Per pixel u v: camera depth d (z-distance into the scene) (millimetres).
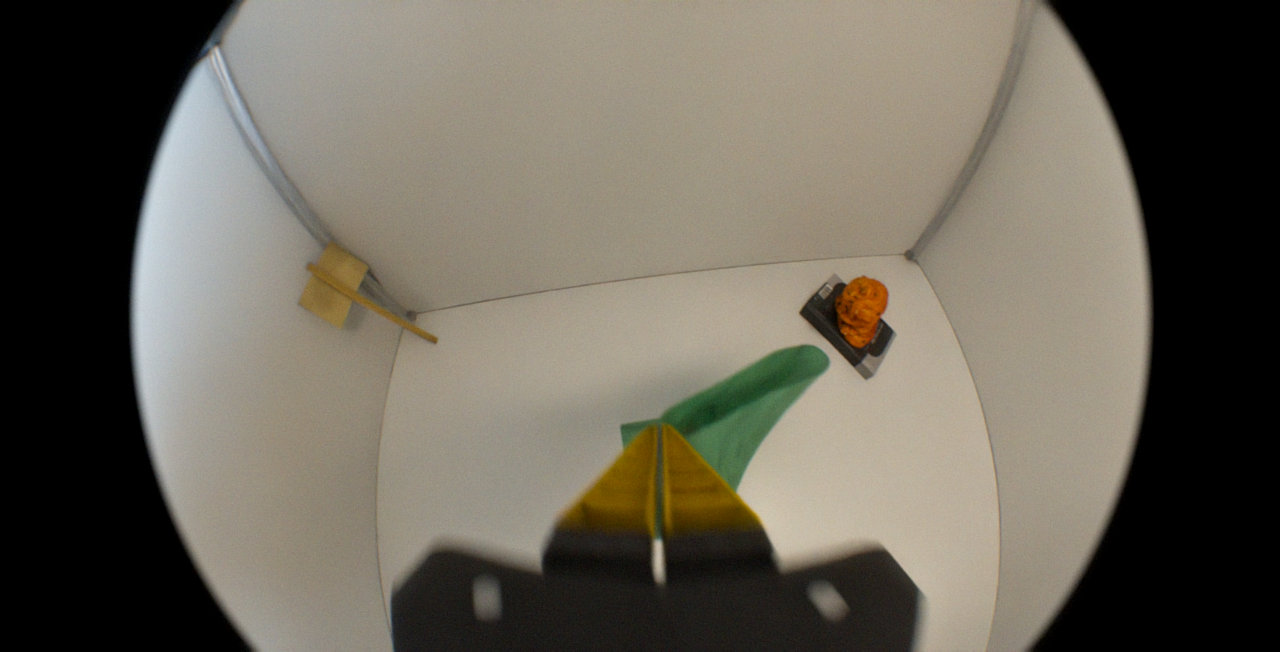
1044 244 136
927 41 129
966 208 312
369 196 277
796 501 310
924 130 246
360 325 386
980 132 204
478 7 140
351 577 178
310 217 249
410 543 287
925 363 375
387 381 441
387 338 460
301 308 248
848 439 341
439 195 314
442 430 395
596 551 54
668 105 266
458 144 263
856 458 324
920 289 456
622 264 486
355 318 374
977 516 195
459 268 439
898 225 430
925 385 355
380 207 298
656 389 414
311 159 186
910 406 344
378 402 404
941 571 172
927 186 337
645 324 471
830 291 440
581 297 509
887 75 195
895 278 477
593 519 79
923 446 304
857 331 383
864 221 424
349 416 322
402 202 305
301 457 194
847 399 372
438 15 131
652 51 212
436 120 229
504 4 145
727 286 496
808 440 351
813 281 488
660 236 439
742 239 457
